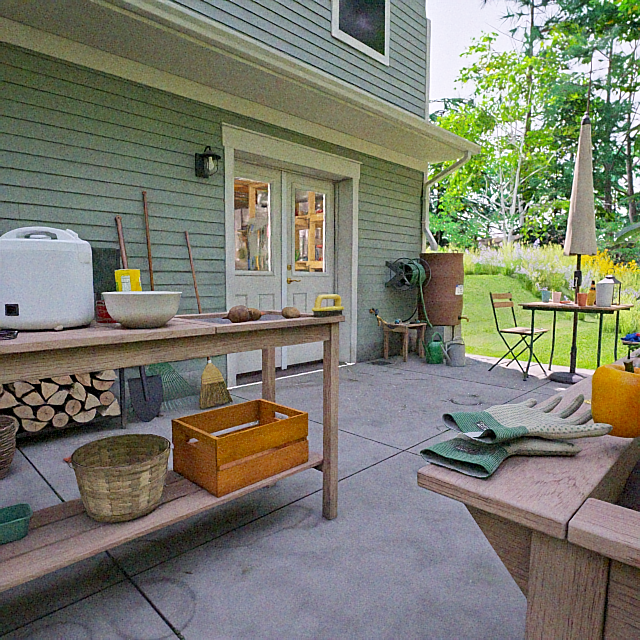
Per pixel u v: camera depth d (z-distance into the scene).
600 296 3.874
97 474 1.257
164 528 1.724
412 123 4.519
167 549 1.590
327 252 5.048
